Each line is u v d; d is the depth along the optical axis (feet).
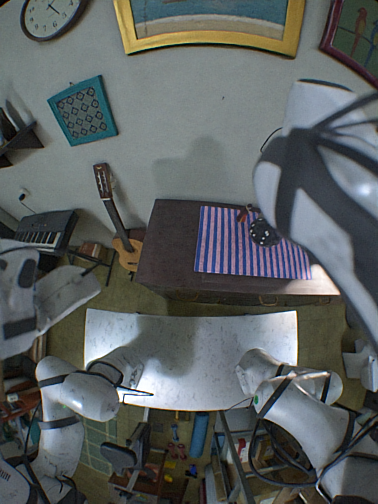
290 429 0.473
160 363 1.793
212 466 1.960
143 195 2.595
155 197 2.637
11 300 0.245
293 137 0.212
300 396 0.595
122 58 0.542
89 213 3.164
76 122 1.108
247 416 2.897
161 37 0.379
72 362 3.683
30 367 2.838
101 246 4.755
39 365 0.693
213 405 1.549
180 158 1.829
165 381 1.696
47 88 0.539
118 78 0.746
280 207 0.317
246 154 1.635
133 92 0.934
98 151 1.642
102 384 0.810
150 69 0.709
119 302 4.528
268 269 2.135
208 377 1.717
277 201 0.316
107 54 0.456
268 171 0.315
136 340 1.904
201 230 2.373
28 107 0.623
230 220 2.440
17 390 1.718
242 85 0.826
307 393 0.595
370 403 1.931
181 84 0.886
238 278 2.111
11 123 0.608
